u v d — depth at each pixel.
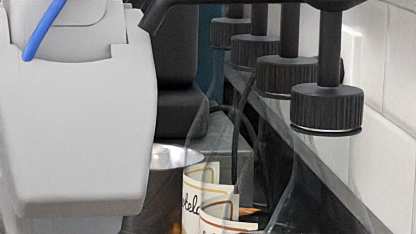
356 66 1.076
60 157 0.536
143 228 1.008
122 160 0.544
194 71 1.232
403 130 0.947
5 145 0.534
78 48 0.569
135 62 0.568
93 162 0.540
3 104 0.538
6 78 0.546
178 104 1.209
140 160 0.546
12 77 0.547
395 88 0.968
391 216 0.979
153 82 0.563
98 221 0.609
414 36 0.917
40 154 0.534
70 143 0.539
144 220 1.006
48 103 0.544
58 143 0.538
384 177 1.000
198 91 1.235
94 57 0.572
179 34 1.214
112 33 0.574
